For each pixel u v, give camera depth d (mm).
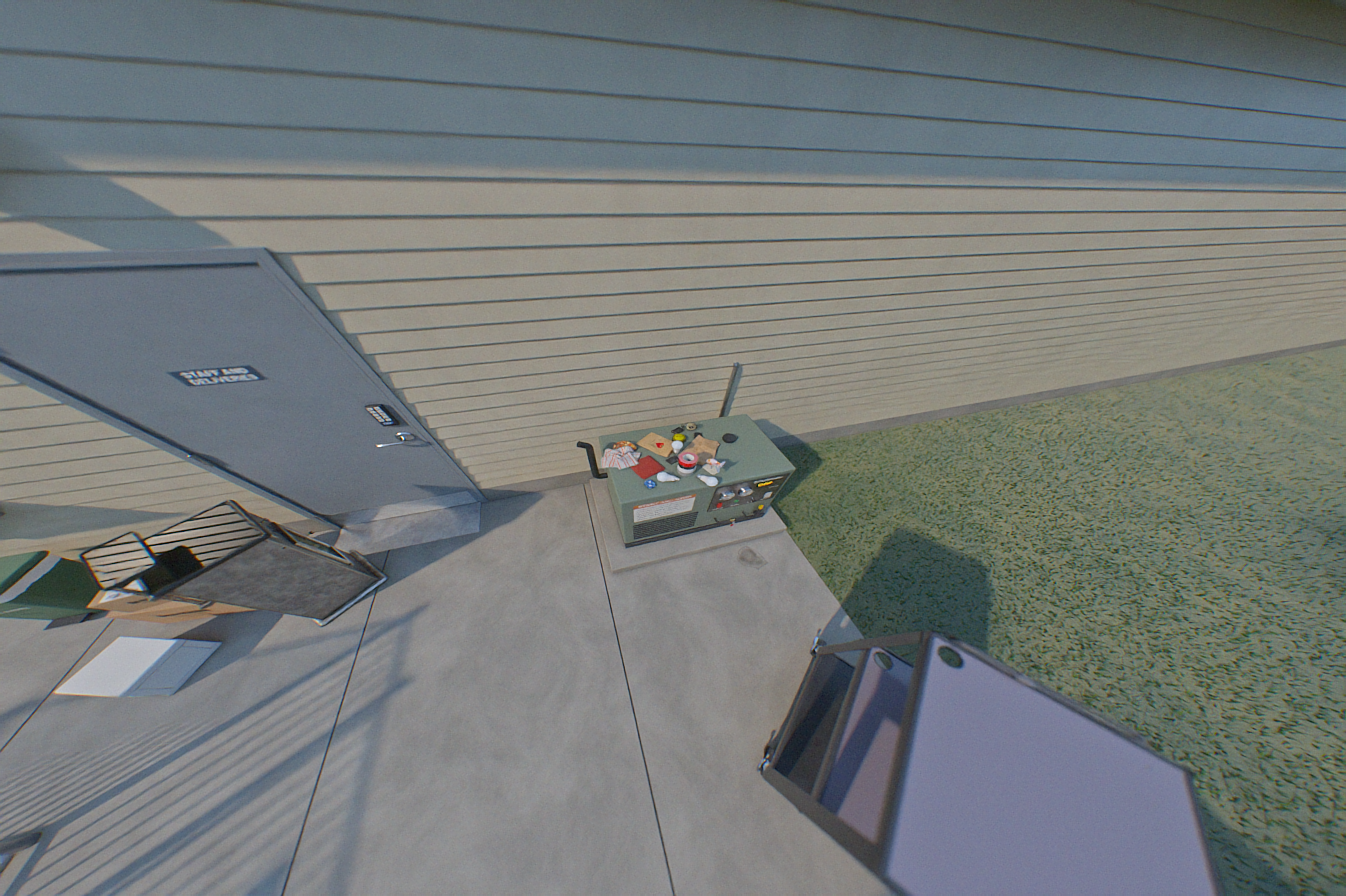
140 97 767
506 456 2158
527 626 1859
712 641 1823
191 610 1729
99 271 978
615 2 832
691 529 2203
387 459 1899
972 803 762
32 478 1443
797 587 2067
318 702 1582
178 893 1169
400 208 1039
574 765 1439
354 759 1437
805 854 1268
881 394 2775
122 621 1830
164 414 1366
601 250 1296
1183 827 742
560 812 1334
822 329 1958
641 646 1796
